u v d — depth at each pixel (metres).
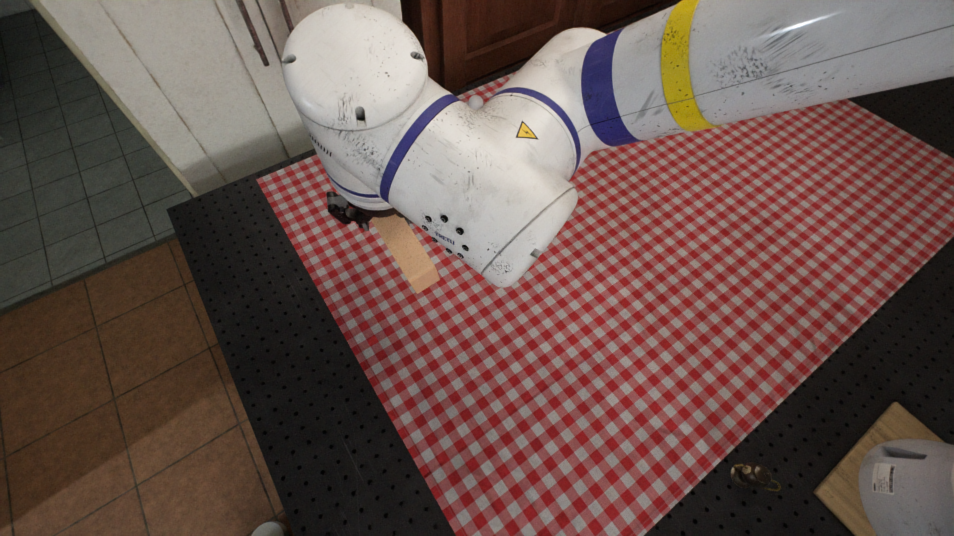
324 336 0.697
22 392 1.418
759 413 0.641
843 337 0.709
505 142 0.289
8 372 1.453
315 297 0.735
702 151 0.944
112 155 2.013
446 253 0.787
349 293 0.739
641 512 0.569
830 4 0.201
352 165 0.307
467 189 0.278
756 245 0.808
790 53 0.219
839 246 0.810
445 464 0.596
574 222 0.831
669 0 1.546
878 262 0.791
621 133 0.315
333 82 0.267
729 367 0.678
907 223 0.843
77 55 1.126
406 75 0.275
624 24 1.223
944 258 0.800
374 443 0.610
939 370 0.682
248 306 0.730
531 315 0.722
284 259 0.776
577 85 0.313
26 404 1.397
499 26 1.170
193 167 0.942
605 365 0.677
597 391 0.654
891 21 0.189
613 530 0.557
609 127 0.314
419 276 0.536
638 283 0.759
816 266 0.785
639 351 0.690
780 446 0.617
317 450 0.604
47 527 1.216
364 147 0.289
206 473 1.297
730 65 0.239
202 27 0.767
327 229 0.813
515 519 0.562
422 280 0.556
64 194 1.880
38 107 2.189
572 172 0.341
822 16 0.204
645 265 0.780
